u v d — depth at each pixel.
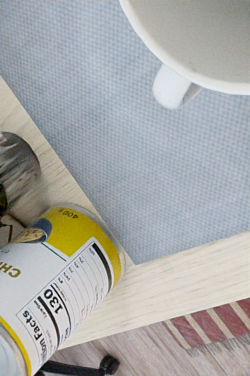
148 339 1.817
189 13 0.219
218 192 0.352
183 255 0.405
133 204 0.398
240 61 0.207
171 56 0.203
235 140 0.326
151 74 0.334
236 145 0.327
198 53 0.208
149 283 0.441
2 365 0.390
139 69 0.337
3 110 0.432
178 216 0.380
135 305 0.465
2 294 0.375
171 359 1.803
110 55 0.344
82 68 0.361
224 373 1.696
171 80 0.222
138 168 0.378
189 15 0.218
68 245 0.412
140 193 0.388
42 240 0.411
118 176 0.392
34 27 0.365
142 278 0.443
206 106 0.325
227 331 1.589
